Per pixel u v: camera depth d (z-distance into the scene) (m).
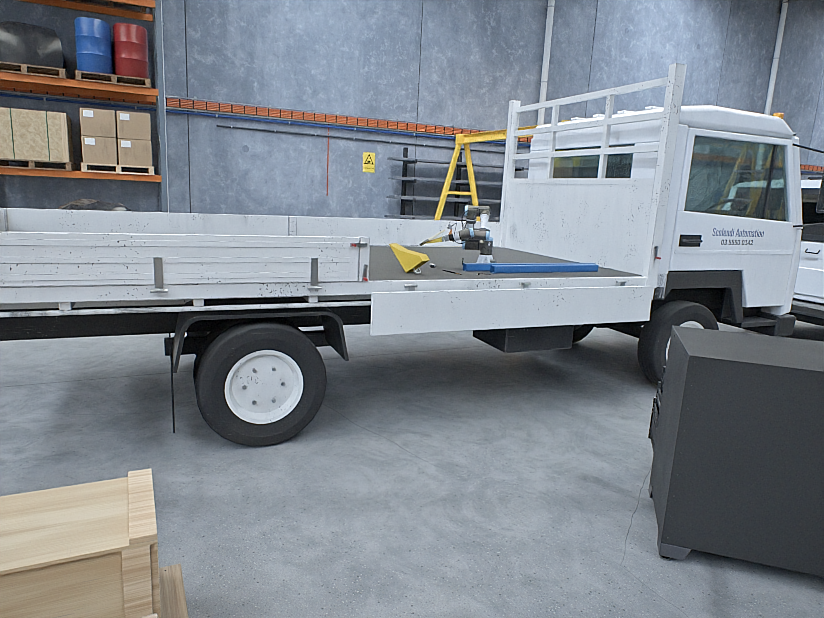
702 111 4.133
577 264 4.185
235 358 3.161
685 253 4.338
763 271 4.716
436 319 3.400
